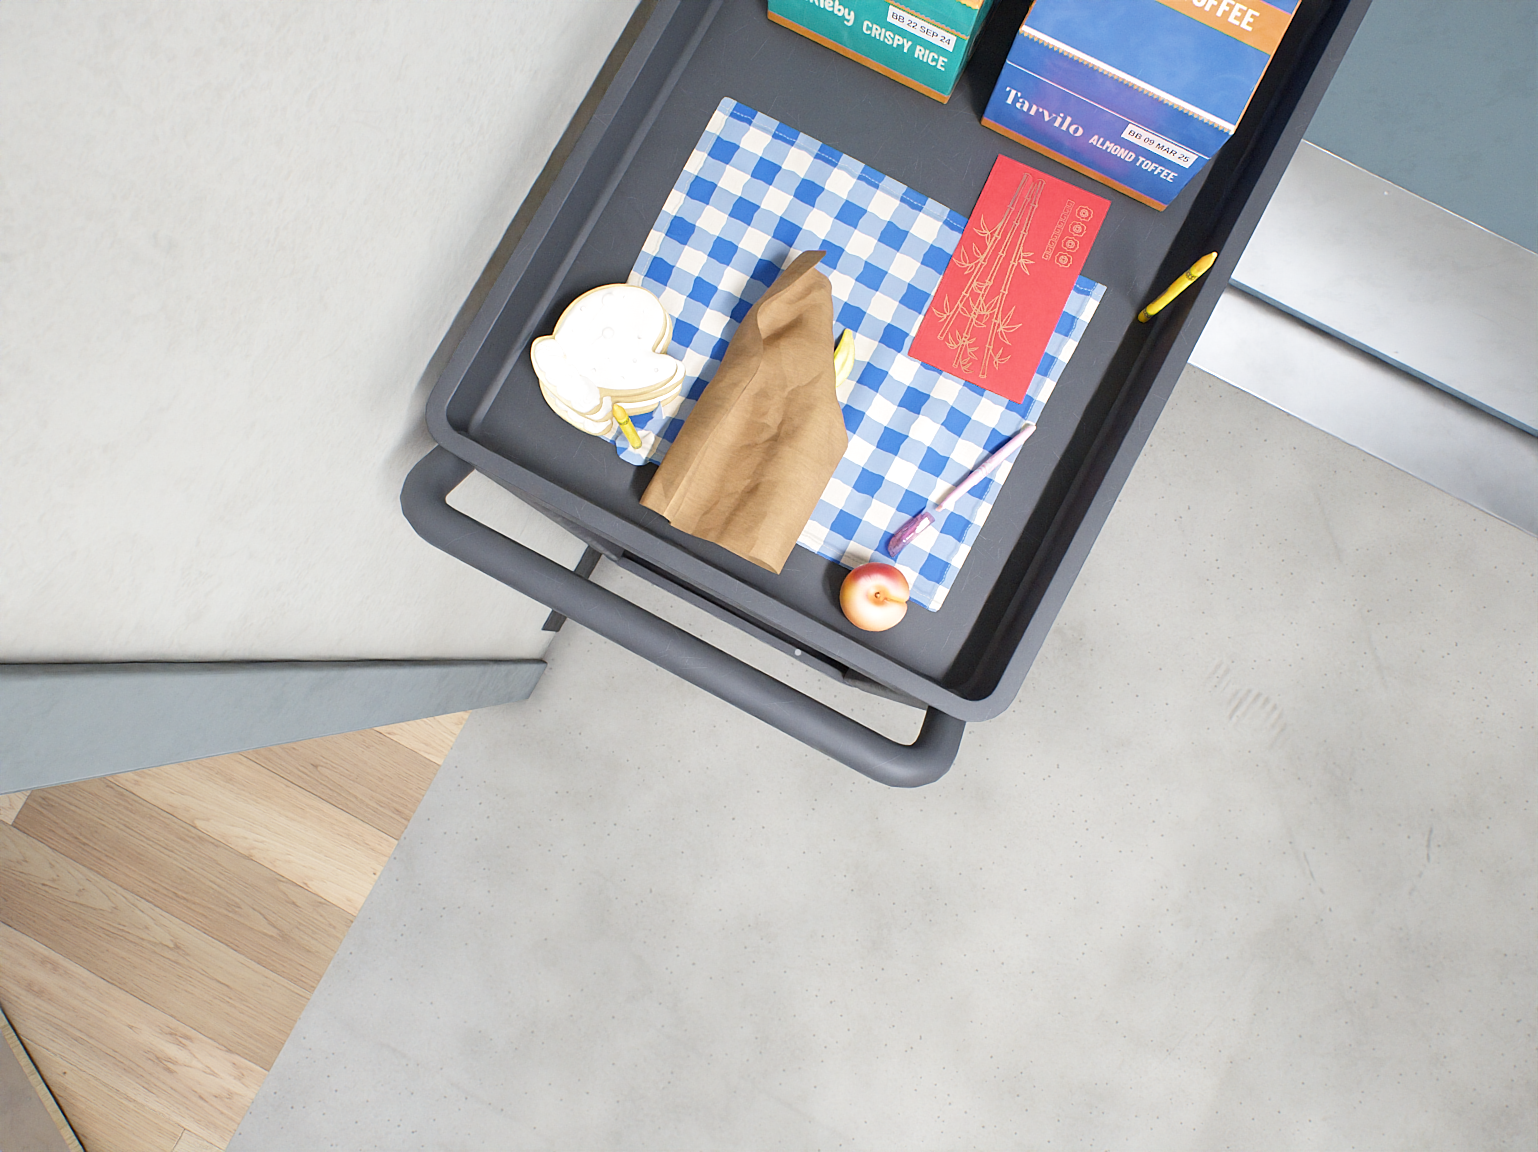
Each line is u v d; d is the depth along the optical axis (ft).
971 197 1.950
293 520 1.765
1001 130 1.945
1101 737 4.387
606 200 1.949
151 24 1.001
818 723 1.619
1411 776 4.370
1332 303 4.288
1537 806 4.358
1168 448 4.505
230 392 1.416
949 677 1.865
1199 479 4.492
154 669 1.536
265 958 4.305
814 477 1.803
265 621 1.856
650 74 1.873
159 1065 4.265
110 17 0.956
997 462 1.873
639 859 4.341
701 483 1.889
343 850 4.346
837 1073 4.259
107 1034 4.277
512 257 1.787
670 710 4.400
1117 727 4.391
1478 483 4.475
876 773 1.622
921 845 4.345
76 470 1.213
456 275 1.873
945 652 1.869
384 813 4.361
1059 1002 4.284
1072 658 4.419
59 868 4.342
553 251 1.865
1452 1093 4.248
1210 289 1.780
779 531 1.774
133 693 1.495
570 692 4.408
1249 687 4.406
